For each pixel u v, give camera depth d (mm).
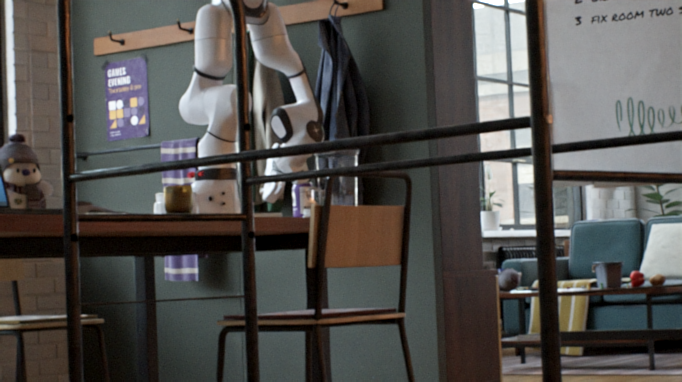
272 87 6320
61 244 4095
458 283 6065
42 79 7007
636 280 7888
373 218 4206
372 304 6092
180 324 6681
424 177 5960
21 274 5172
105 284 6949
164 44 6745
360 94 6087
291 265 6331
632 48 5223
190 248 4522
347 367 6157
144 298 5098
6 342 6724
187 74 6683
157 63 6787
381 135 2456
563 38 5344
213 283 6575
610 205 11830
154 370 5104
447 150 6060
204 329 6600
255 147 6283
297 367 6304
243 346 6472
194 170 6498
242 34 3419
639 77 5208
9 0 6892
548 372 2208
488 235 9809
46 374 6909
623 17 5241
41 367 6887
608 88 5261
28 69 6936
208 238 4592
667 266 9032
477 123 2315
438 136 2370
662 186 12083
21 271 5174
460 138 6148
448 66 6107
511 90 10832
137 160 6847
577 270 9636
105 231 3812
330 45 6065
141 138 6835
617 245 9495
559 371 2210
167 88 6750
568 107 5329
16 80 6874
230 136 4483
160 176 6764
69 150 3064
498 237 10201
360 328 6123
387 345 6046
